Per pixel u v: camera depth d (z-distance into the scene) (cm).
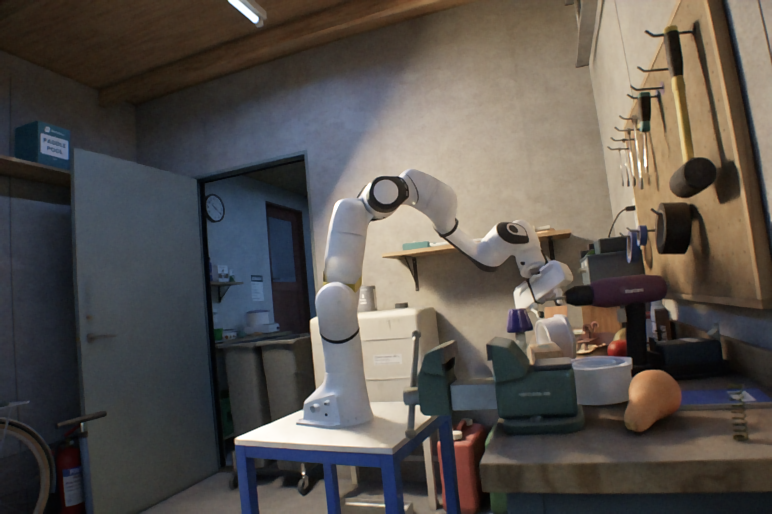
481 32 258.0
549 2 246.5
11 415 234.8
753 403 60.9
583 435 59.4
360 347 128.9
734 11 67.7
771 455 45.0
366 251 274.2
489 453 57.0
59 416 259.6
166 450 264.9
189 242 304.5
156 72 293.5
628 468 48.7
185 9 239.1
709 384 76.6
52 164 250.0
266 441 114.2
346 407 122.8
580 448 54.9
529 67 248.6
